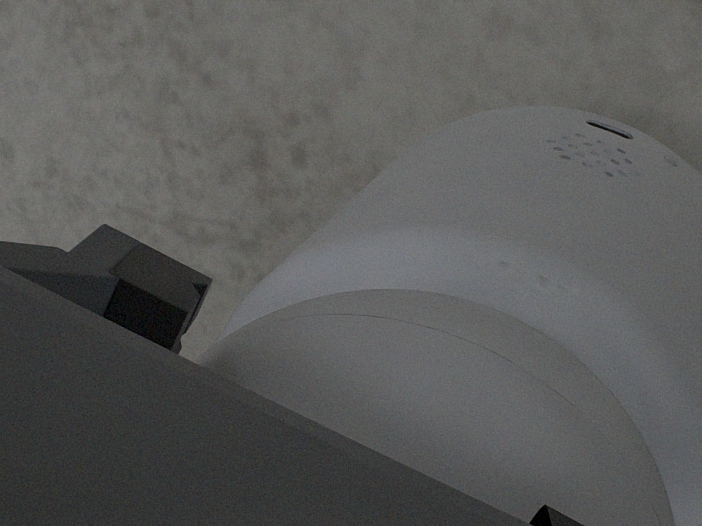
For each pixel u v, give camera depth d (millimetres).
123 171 293
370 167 268
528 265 170
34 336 83
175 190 290
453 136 226
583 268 171
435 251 174
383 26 254
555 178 197
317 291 182
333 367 134
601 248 179
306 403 130
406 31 252
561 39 241
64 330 86
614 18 235
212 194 286
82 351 84
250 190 282
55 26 284
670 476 172
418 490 89
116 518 67
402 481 89
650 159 219
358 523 80
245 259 290
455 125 237
